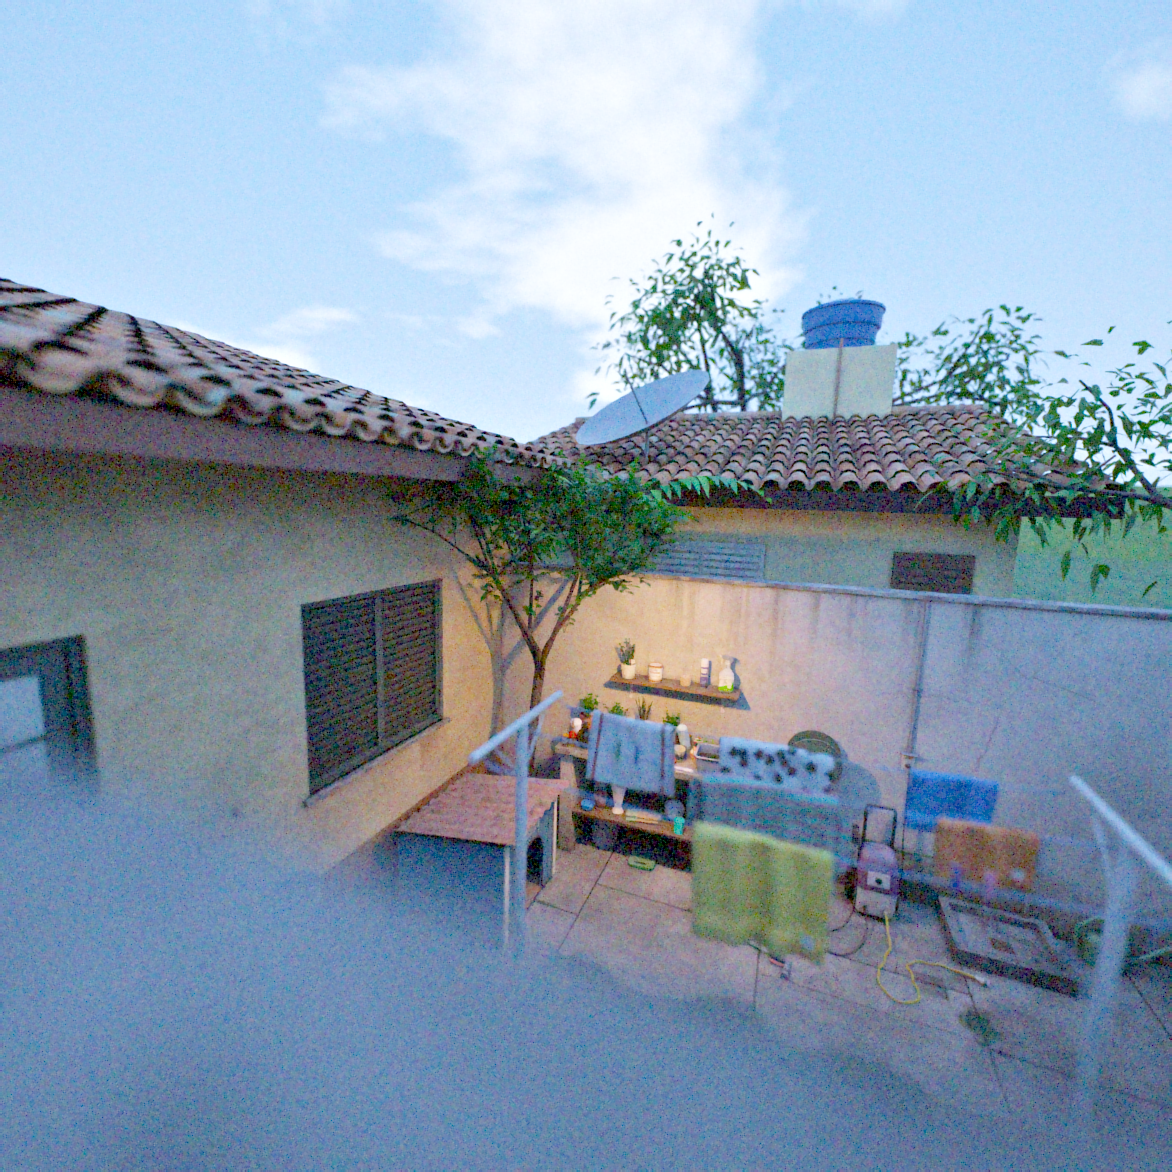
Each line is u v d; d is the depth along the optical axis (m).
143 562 2.119
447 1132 0.117
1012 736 3.462
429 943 0.167
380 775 3.474
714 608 4.059
